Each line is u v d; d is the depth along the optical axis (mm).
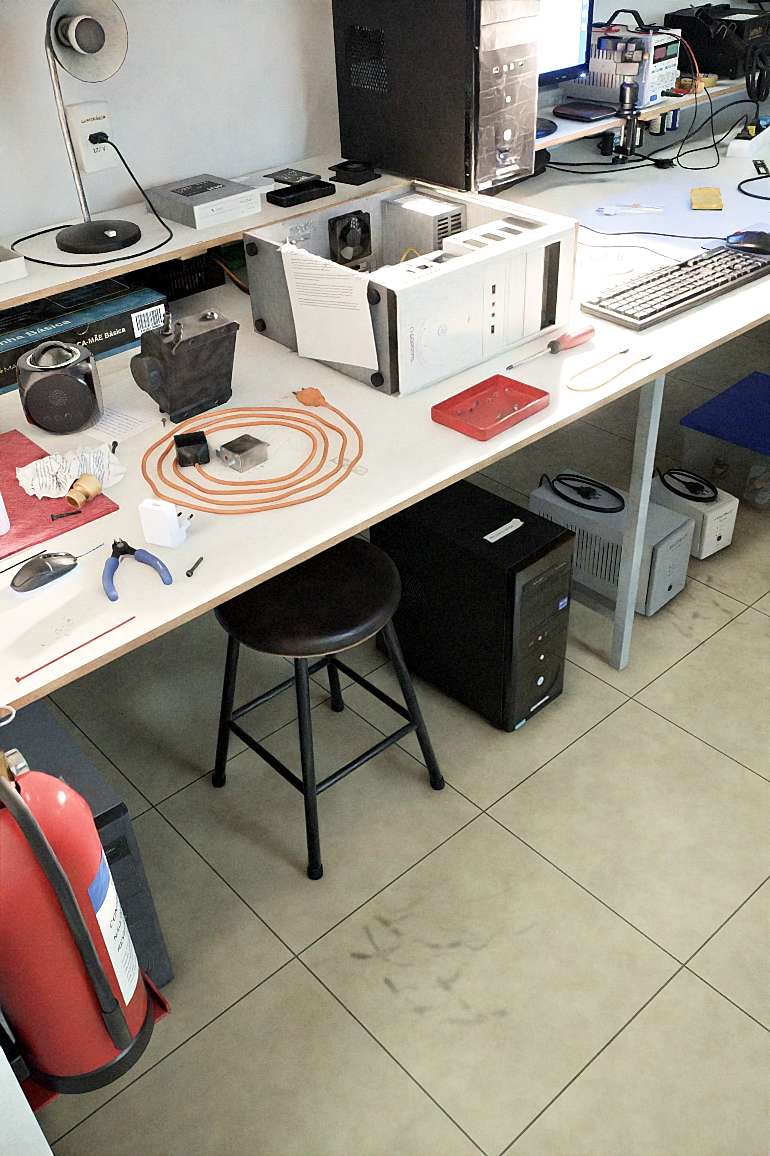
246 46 2097
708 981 1657
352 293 1600
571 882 1820
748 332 3699
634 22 2843
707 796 1968
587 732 2116
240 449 1462
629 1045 1576
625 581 2129
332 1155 1461
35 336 1706
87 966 1007
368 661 2320
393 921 1769
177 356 1497
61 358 1530
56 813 967
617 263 2095
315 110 2271
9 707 966
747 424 2754
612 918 1758
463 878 1835
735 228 2244
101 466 1486
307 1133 1487
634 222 2300
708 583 2509
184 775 2059
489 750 2085
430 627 2142
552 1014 1621
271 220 1922
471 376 1694
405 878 1840
